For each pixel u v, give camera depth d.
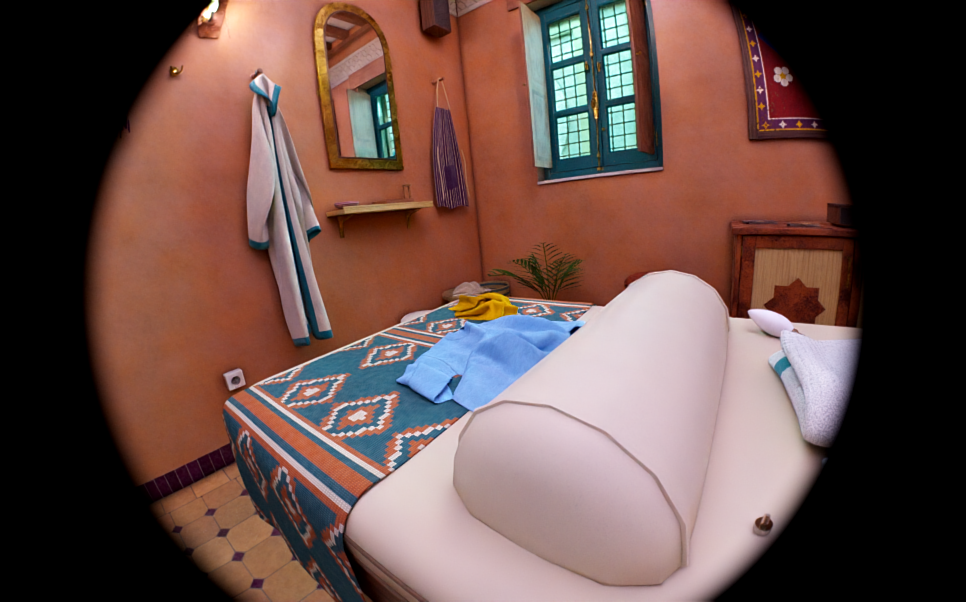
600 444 0.208
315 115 1.603
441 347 0.627
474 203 2.670
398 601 0.281
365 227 1.894
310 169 1.613
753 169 1.579
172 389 1.199
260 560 0.913
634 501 0.189
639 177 1.937
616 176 2.014
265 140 1.309
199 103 1.193
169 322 1.188
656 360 0.305
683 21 1.563
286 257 1.407
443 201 2.288
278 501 0.398
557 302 0.831
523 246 2.524
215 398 1.334
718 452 0.298
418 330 0.742
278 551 0.952
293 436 0.392
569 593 0.197
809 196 1.445
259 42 1.339
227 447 1.371
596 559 0.197
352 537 0.282
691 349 0.349
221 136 1.281
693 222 1.824
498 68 2.277
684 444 0.239
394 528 0.266
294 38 1.463
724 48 1.490
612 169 2.116
